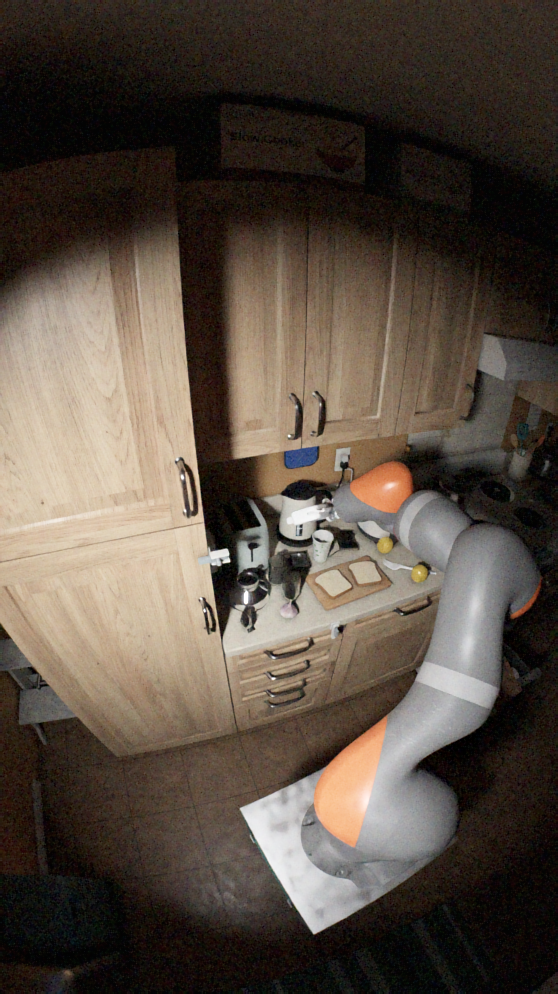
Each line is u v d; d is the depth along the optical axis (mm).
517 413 1859
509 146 596
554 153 526
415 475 1750
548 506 1715
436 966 643
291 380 1010
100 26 219
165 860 1147
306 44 330
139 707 1239
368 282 902
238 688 1346
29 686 1626
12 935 492
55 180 386
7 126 459
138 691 1173
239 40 320
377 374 1084
